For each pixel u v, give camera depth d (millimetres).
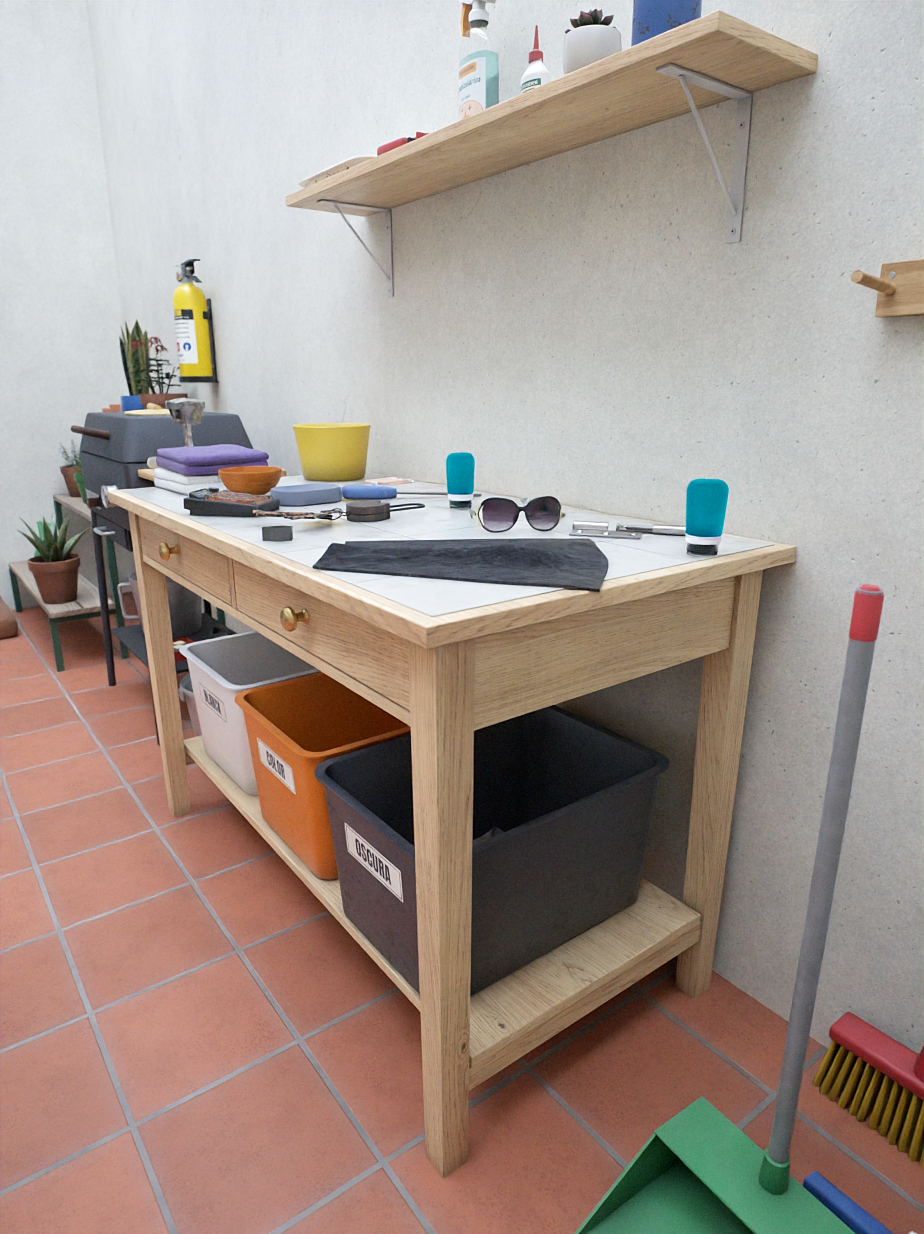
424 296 1664
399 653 841
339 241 1899
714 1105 1091
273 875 1609
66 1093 1108
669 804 1358
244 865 1642
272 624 1119
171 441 2039
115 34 2927
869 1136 1042
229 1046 1191
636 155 1175
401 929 1058
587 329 1316
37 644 3034
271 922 1468
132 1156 1017
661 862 1398
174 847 1706
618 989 1138
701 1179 899
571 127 1154
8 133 3088
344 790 1107
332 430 1713
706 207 1098
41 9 3054
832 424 1010
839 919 1129
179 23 2436
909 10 854
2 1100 1096
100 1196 966
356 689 939
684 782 1322
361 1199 964
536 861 1058
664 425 1224
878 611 679
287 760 1296
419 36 1526
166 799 1903
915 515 948
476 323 1543
